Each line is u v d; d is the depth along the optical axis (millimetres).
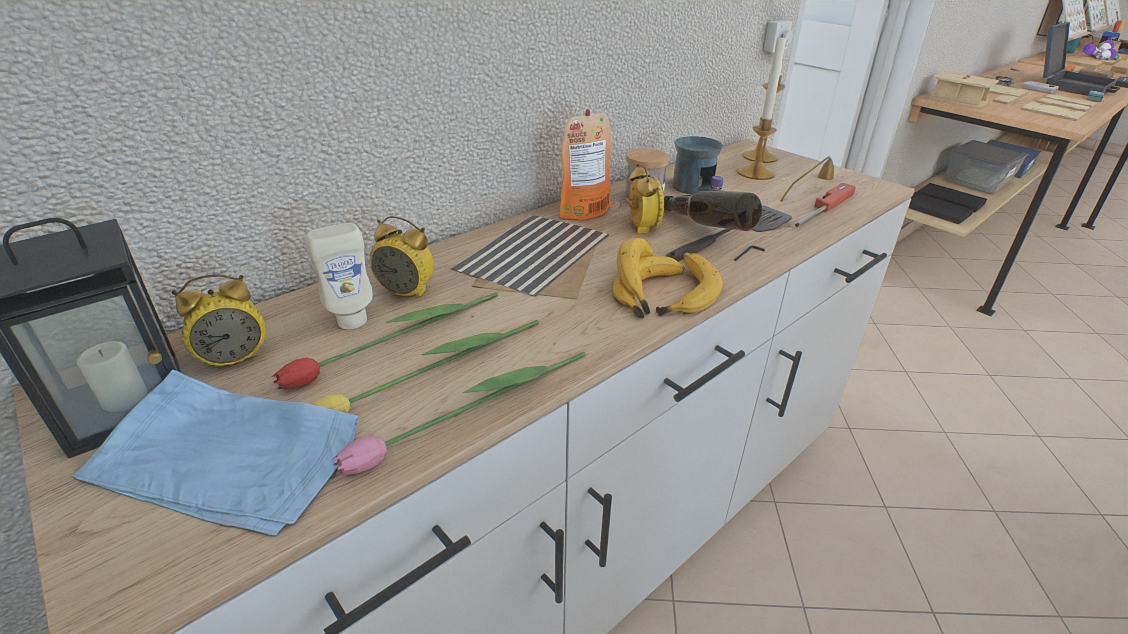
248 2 731
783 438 1467
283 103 810
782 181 1354
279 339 818
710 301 880
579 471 847
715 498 1309
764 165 1442
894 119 2333
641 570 1191
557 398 730
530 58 1051
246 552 541
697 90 1405
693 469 1142
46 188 673
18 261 579
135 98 695
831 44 2372
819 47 2414
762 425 1311
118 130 697
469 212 1108
